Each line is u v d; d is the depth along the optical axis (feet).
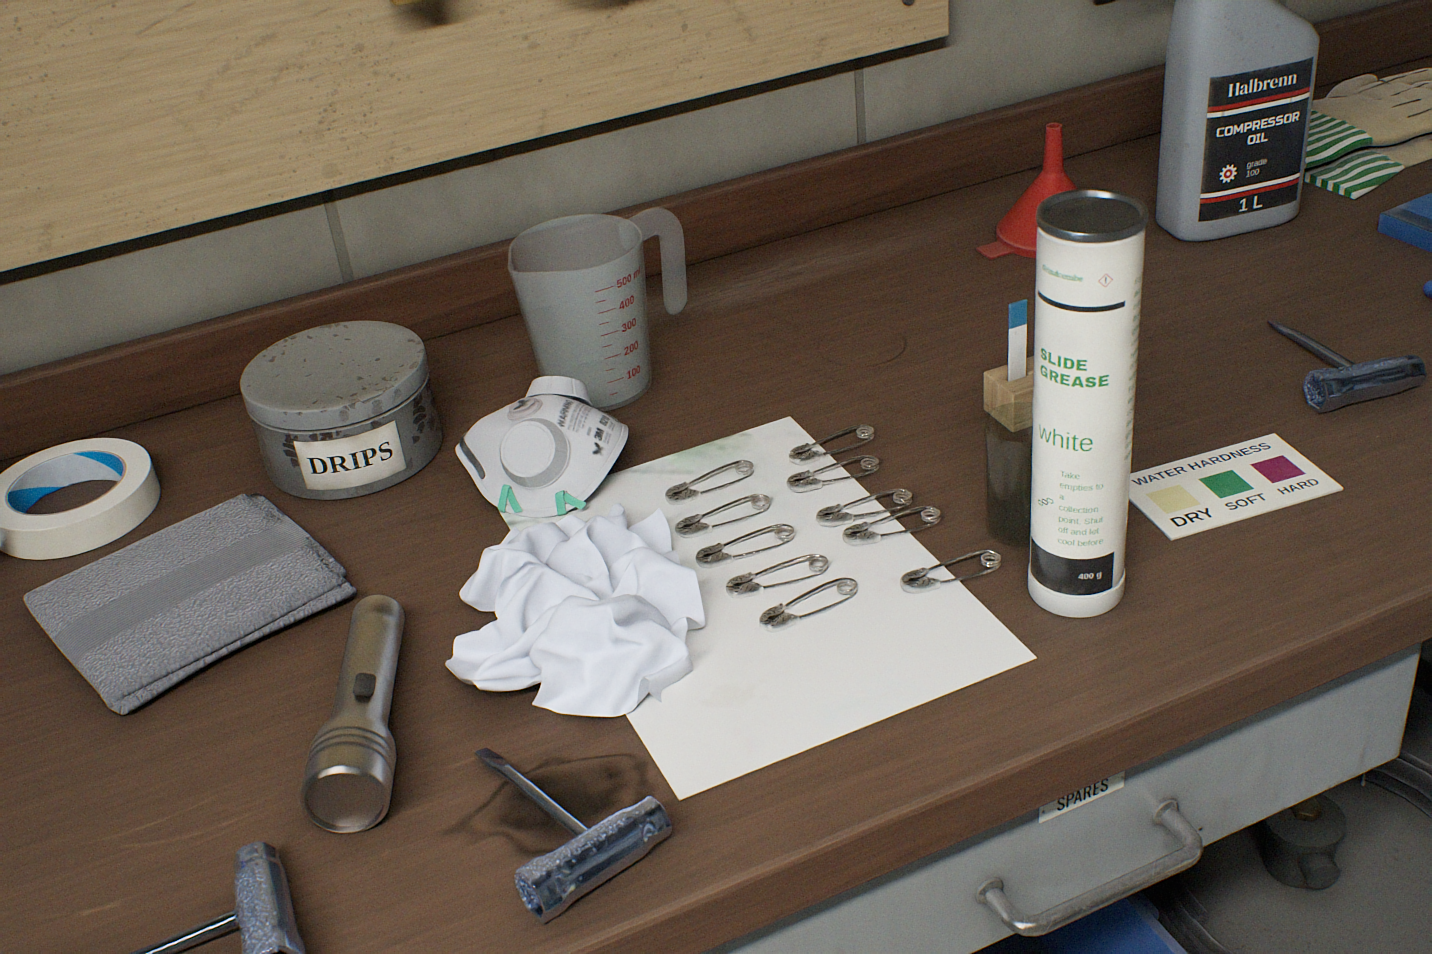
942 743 2.621
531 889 2.399
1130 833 2.950
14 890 2.534
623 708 2.748
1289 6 4.779
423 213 3.917
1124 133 4.657
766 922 2.485
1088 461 2.668
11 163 3.390
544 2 3.720
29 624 3.144
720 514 3.237
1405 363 3.351
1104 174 4.502
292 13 3.489
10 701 2.943
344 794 2.531
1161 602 2.876
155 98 3.452
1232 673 2.704
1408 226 3.951
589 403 3.463
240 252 3.768
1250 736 2.964
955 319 3.856
